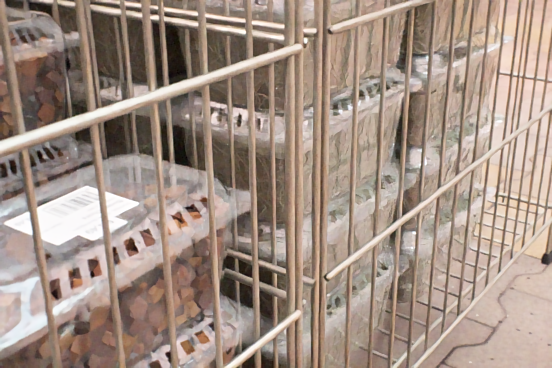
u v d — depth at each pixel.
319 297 0.551
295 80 0.441
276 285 0.567
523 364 0.859
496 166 1.396
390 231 0.604
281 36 0.444
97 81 0.558
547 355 0.874
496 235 1.147
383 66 0.543
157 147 0.359
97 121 0.317
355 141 0.534
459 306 0.808
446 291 0.765
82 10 0.304
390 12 0.517
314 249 0.526
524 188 1.304
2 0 0.275
